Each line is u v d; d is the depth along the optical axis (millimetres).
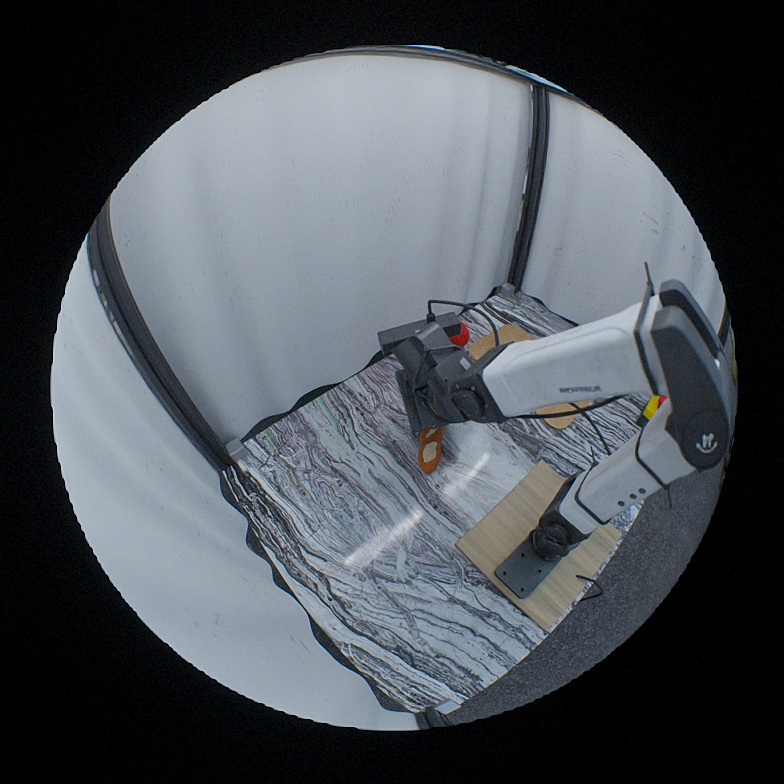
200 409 503
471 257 708
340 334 600
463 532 489
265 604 280
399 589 434
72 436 112
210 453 506
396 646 375
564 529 349
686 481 1272
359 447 589
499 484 538
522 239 757
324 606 414
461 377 348
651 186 394
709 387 130
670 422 182
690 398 148
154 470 268
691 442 158
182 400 410
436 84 352
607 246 609
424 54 265
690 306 163
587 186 547
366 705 236
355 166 399
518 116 485
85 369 172
